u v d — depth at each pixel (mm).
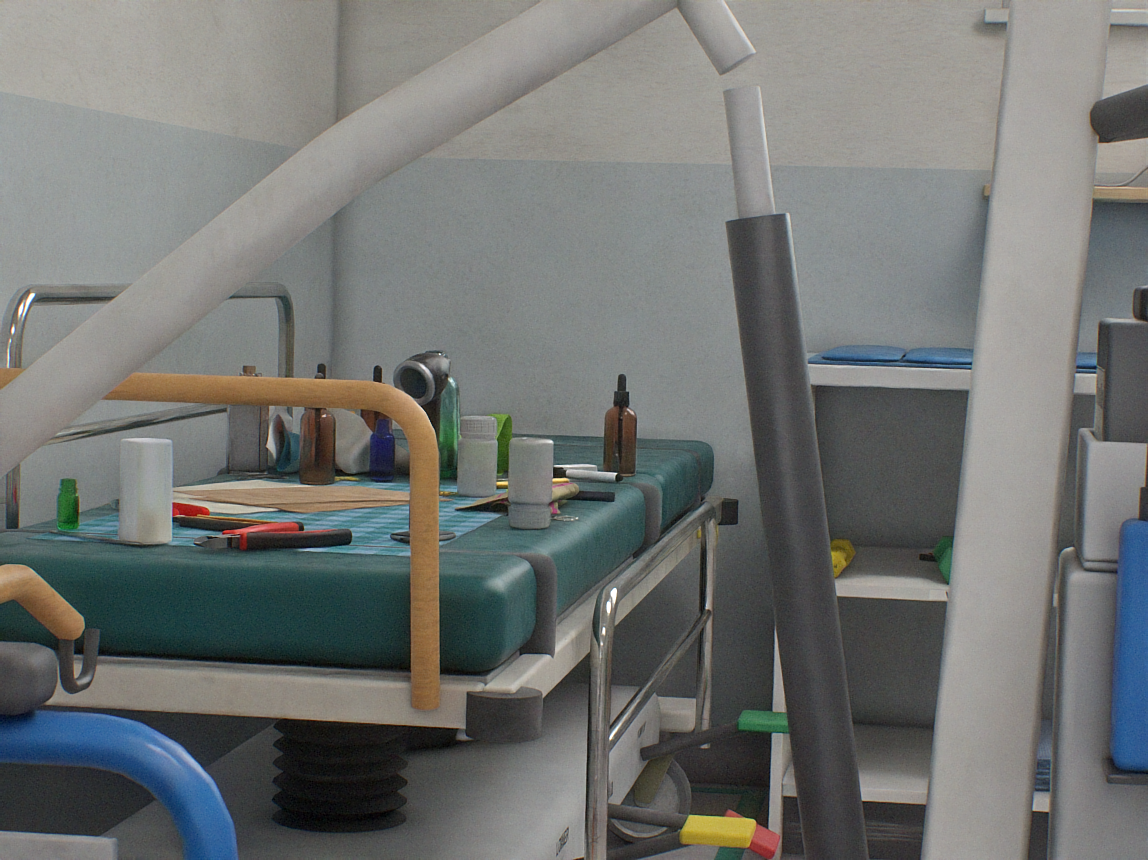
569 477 3351
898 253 4325
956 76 4292
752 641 4403
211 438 3781
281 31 4079
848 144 4327
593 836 2635
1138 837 1557
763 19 4337
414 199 4449
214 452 3799
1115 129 1554
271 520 2721
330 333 4468
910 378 3757
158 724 3579
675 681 4428
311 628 2308
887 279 4330
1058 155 1584
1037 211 1588
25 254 3006
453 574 2308
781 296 1628
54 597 1904
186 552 2415
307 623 2308
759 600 4397
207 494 2964
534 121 4408
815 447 1643
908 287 4326
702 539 3731
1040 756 3844
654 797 3924
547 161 4409
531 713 2251
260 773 3131
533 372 4434
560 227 4412
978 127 4292
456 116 1654
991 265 1594
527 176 4416
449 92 1647
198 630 2324
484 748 3332
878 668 4372
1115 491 1550
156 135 3473
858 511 4361
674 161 4375
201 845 1018
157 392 2242
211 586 2322
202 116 3677
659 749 3617
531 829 2866
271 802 2966
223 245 1677
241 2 3851
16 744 1025
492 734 2242
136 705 2317
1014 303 1593
